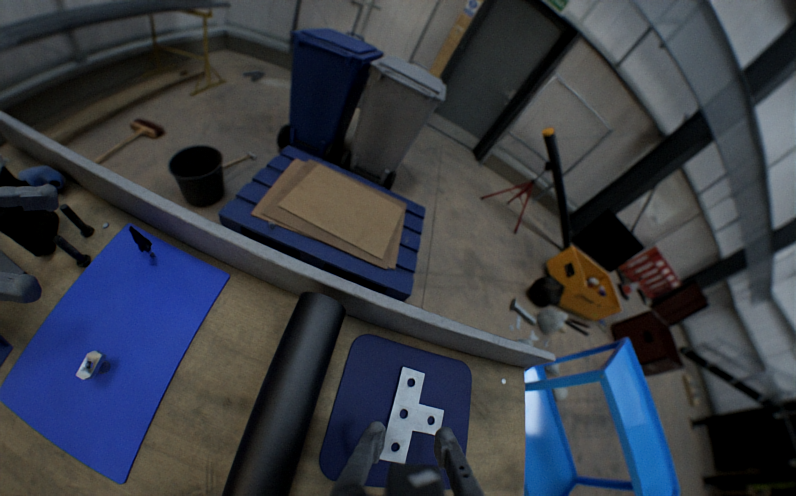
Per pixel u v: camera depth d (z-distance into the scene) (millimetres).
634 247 2011
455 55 2174
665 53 1449
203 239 254
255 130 1672
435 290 1570
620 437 551
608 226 1902
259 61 2414
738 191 1711
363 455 161
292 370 190
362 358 314
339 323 247
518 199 3132
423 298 1496
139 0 926
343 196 1447
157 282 235
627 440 527
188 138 1337
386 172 1741
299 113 1472
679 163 1874
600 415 1587
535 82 2219
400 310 296
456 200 2317
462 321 1524
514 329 1694
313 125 1541
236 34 2155
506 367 410
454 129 3133
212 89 1737
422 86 1209
